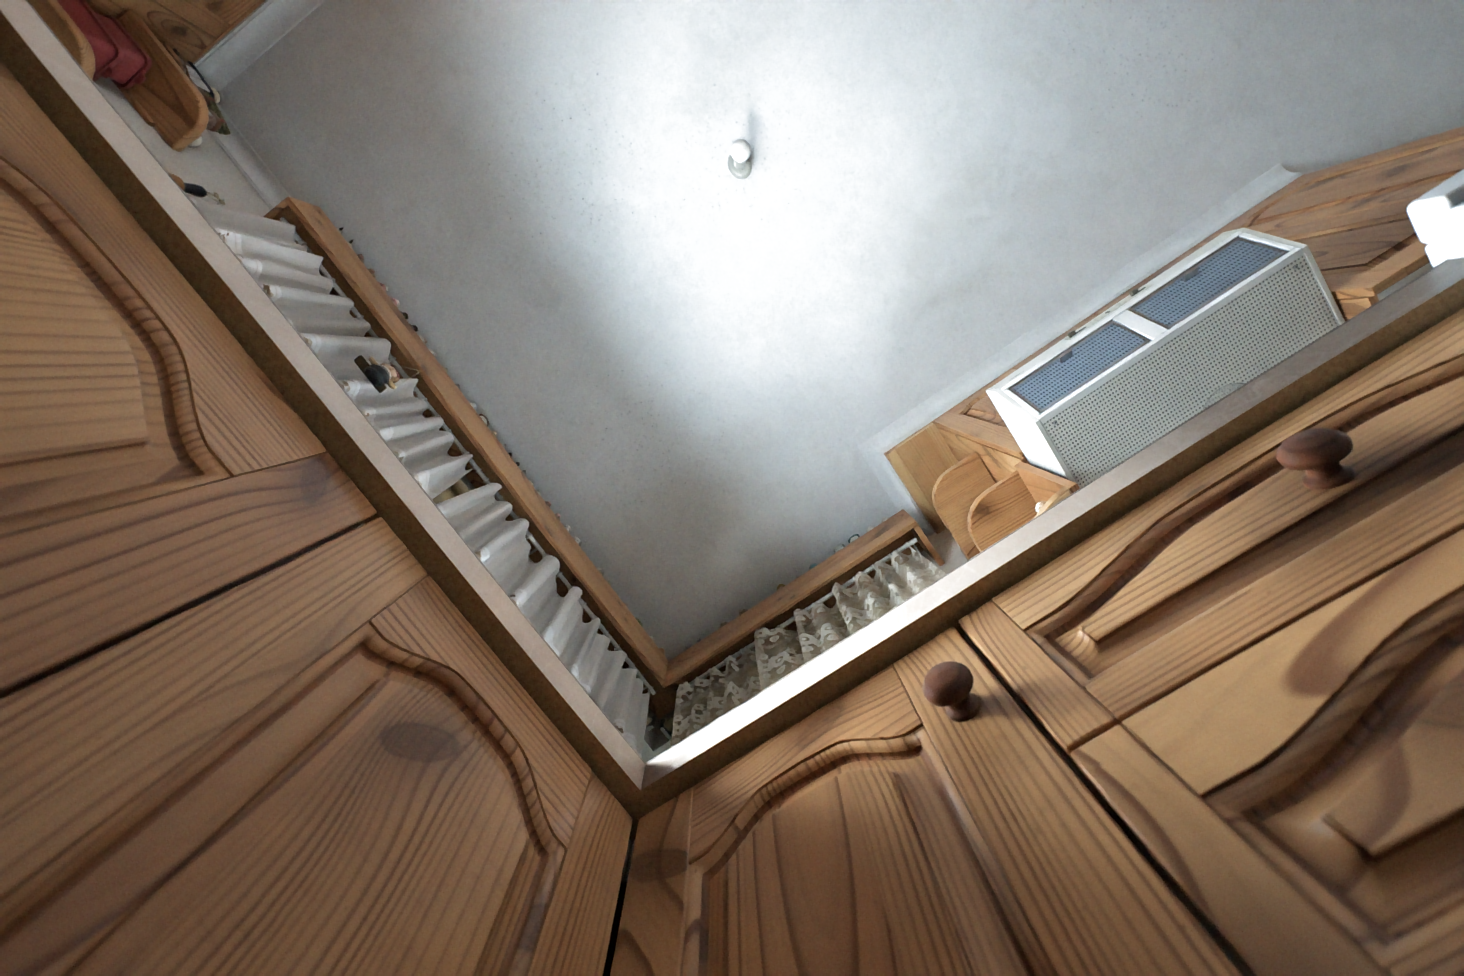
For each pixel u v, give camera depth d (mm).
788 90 1855
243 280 488
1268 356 1185
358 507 476
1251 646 335
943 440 1976
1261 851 255
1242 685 316
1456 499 335
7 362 312
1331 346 492
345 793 330
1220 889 250
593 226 1929
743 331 1992
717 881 439
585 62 1839
